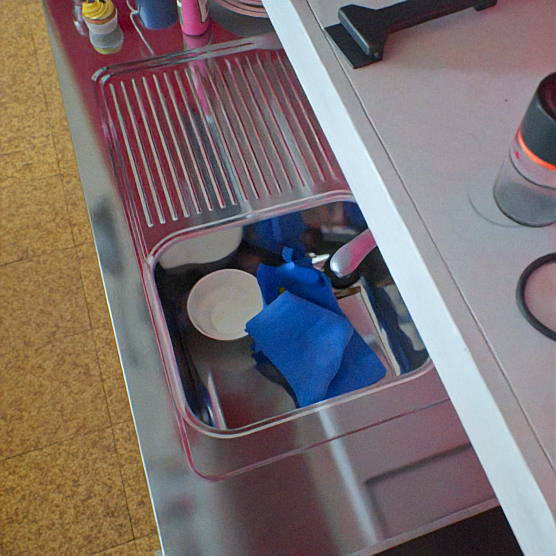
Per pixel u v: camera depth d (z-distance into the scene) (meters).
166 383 0.807
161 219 0.942
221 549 0.713
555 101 0.421
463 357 0.454
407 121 0.553
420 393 0.822
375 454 0.775
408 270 0.513
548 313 0.464
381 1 0.632
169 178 0.983
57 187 2.068
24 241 1.960
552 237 0.498
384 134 0.544
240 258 1.020
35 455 1.640
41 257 1.934
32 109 2.232
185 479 0.749
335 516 0.736
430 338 0.508
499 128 0.553
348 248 0.740
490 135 0.549
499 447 0.437
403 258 0.516
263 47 1.140
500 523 0.737
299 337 0.944
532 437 0.417
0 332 1.806
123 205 0.942
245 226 0.961
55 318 1.835
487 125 0.555
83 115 1.026
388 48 0.598
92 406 1.711
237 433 0.785
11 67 2.329
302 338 0.946
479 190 0.518
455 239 0.493
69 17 1.141
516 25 0.623
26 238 1.966
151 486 0.744
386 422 0.796
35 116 2.216
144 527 1.566
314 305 0.936
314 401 0.927
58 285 1.889
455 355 0.467
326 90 0.590
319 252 1.079
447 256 0.485
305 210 0.981
